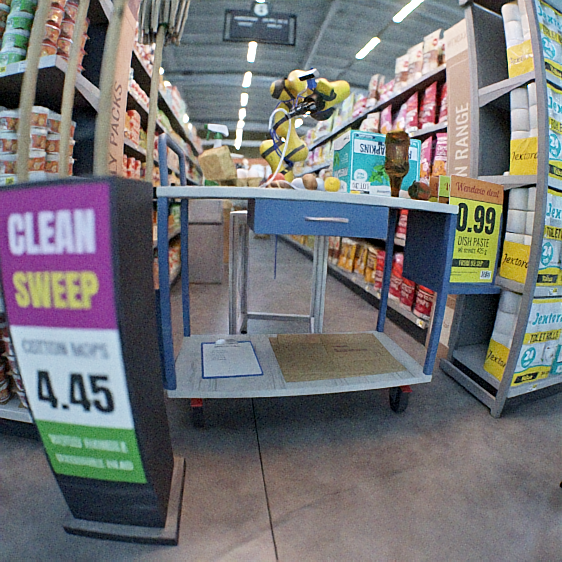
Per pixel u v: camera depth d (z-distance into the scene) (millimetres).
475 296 1544
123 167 1538
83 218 465
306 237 5435
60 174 613
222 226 3351
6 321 477
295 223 959
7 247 449
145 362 655
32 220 449
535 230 997
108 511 611
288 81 1444
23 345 492
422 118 2108
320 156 4555
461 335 1587
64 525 577
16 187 431
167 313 968
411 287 2113
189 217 3108
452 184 1104
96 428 553
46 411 529
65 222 461
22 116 427
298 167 6004
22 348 493
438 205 1020
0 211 433
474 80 1254
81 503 596
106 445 565
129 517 623
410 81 2045
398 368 1215
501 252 1513
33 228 452
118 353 526
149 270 708
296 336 1513
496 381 1220
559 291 1095
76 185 451
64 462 562
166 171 899
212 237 3159
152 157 936
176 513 701
